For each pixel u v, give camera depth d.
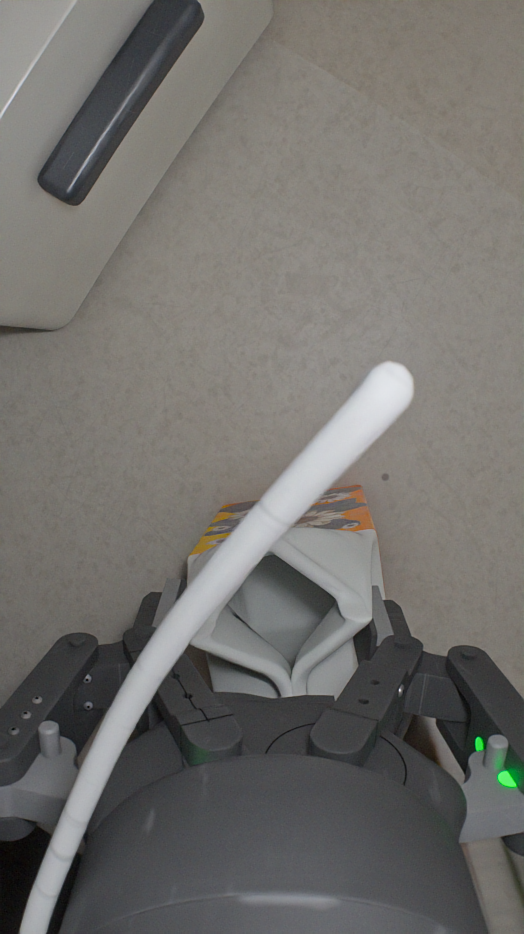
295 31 0.312
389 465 0.342
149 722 0.173
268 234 0.330
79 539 0.364
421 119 0.313
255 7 0.272
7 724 0.150
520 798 0.140
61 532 0.364
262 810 0.096
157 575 0.363
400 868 0.089
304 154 0.322
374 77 0.312
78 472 0.358
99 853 0.103
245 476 0.350
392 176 0.319
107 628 0.371
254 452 0.347
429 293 0.326
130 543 0.361
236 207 0.329
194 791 0.103
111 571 0.365
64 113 0.201
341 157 0.320
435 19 0.304
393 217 0.322
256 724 0.158
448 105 0.310
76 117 0.206
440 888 0.090
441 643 0.353
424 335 0.330
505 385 0.330
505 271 0.321
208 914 0.079
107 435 0.354
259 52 0.315
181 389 0.346
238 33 0.276
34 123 0.190
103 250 0.310
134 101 0.205
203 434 0.348
